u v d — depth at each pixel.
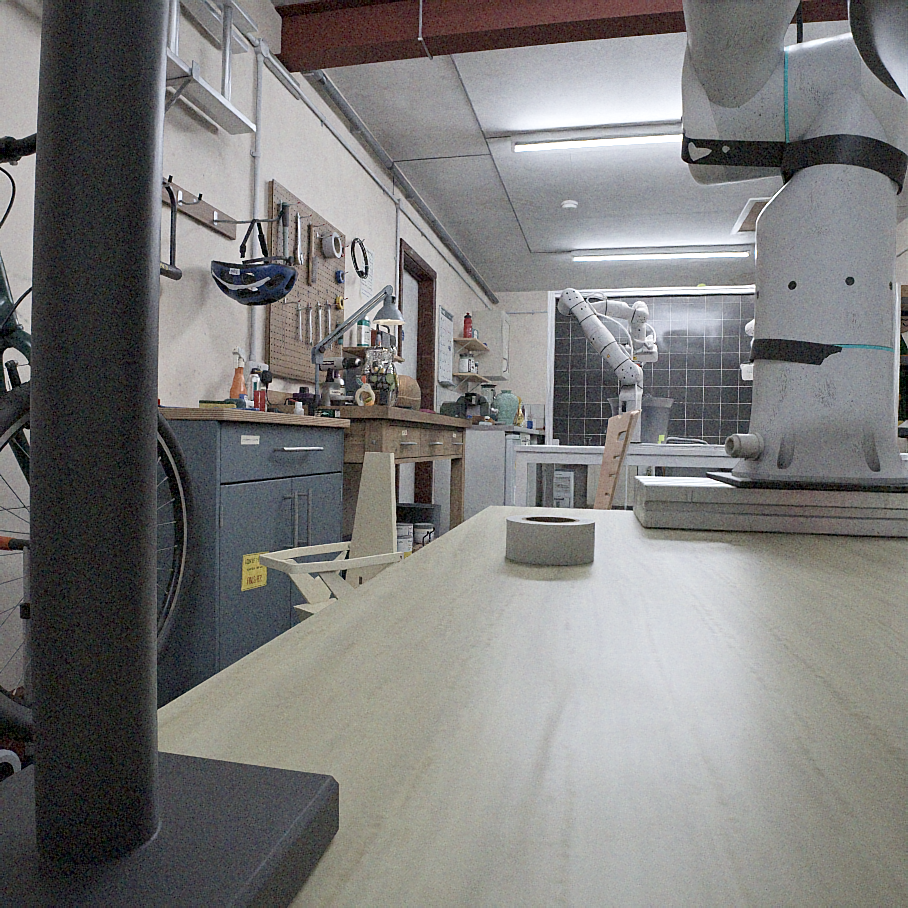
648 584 0.370
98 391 0.096
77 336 0.095
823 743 0.171
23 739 1.050
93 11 0.094
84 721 0.097
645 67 3.039
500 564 0.423
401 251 4.338
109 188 0.096
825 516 0.588
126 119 0.097
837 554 0.482
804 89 0.604
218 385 2.360
